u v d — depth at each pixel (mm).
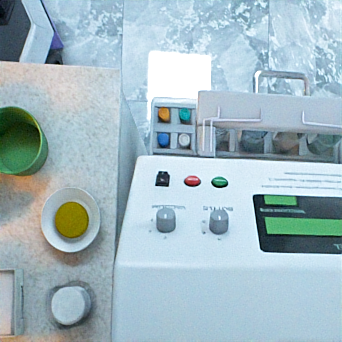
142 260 581
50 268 862
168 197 693
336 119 854
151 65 1814
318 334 594
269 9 1878
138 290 574
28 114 816
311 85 1878
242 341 584
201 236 628
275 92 1860
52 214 860
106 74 895
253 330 586
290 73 855
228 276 587
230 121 832
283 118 843
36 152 867
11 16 1521
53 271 863
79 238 865
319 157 1021
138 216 650
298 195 727
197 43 1839
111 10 1810
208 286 583
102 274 872
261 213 680
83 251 871
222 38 1851
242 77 1850
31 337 852
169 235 624
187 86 1824
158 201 683
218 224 625
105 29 1803
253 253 610
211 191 715
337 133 861
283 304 592
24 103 875
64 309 801
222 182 729
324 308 597
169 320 576
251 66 1856
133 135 1113
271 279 592
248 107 837
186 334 577
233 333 583
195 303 580
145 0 1827
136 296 573
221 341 582
